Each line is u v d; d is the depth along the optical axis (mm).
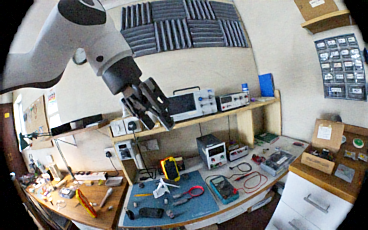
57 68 98
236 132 1061
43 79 81
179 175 727
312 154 270
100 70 168
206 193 519
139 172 817
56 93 661
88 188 553
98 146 816
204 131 993
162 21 800
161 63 874
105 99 805
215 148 712
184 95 685
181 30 833
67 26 61
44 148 619
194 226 384
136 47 781
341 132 170
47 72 81
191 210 420
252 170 598
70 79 699
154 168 862
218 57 962
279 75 805
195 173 720
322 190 143
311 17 222
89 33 112
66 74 679
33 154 518
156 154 928
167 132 931
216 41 932
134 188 616
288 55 643
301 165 295
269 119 998
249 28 940
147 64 852
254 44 973
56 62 87
